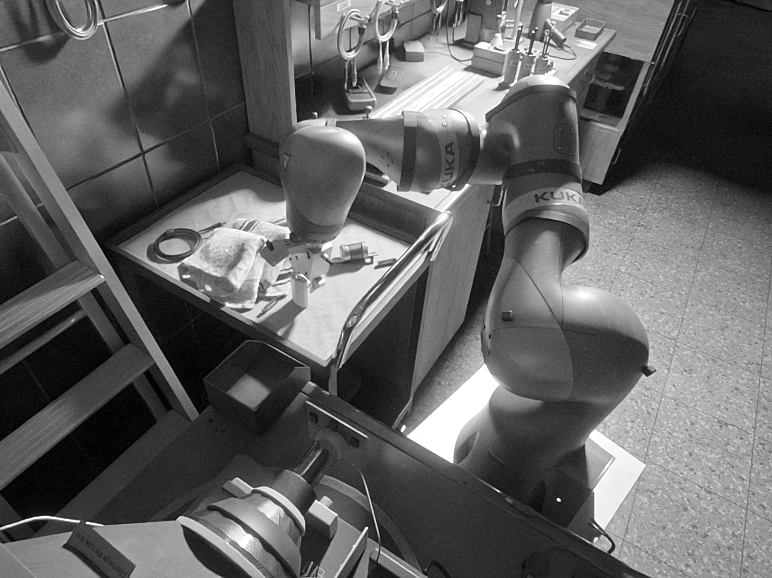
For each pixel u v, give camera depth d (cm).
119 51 101.1
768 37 500.7
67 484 134.9
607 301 73.8
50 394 119.1
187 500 70.0
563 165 84.8
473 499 75.6
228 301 103.4
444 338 184.1
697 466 169.2
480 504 75.1
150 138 114.9
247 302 102.5
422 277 123.1
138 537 40.7
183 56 113.9
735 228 267.4
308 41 147.1
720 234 262.9
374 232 122.5
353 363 165.2
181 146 123.3
